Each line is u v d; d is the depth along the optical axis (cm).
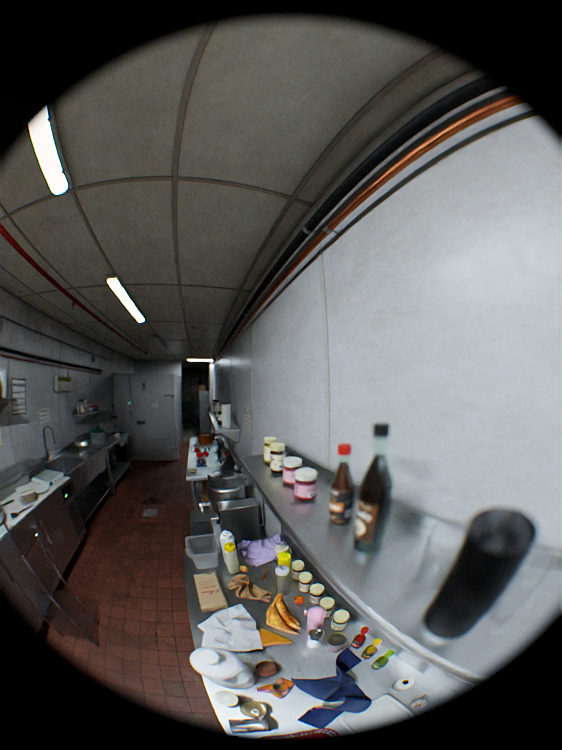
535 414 18.2
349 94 21.9
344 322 71.6
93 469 195.1
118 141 24.7
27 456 95.4
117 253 100.6
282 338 124.0
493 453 25.6
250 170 63.1
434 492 36.9
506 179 12.1
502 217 18.1
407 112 22.6
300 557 92.9
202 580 66.9
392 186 42.9
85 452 207.4
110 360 403.4
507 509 12.7
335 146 48.7
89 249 83.3
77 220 54.3
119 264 114.0
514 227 16.5
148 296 180.7
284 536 114.6
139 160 40.2
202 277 162.1
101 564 95.1
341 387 73.4
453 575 11.5
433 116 14.4
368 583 23.6
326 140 46.3
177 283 165.5
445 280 35.8
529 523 8.3
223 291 194.5
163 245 108.5
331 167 61.2
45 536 51.1
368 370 61.2
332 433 77.5
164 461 456.8
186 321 277.4
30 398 118.5
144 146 34.1
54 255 67.8
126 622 44.0
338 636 33.6
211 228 102.1
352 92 20.7
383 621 14.0
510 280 21.4
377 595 20.1
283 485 71.5
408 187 37.9
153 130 28.1
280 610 50.5
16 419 87.2
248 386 201.7
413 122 20.0
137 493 274.6
